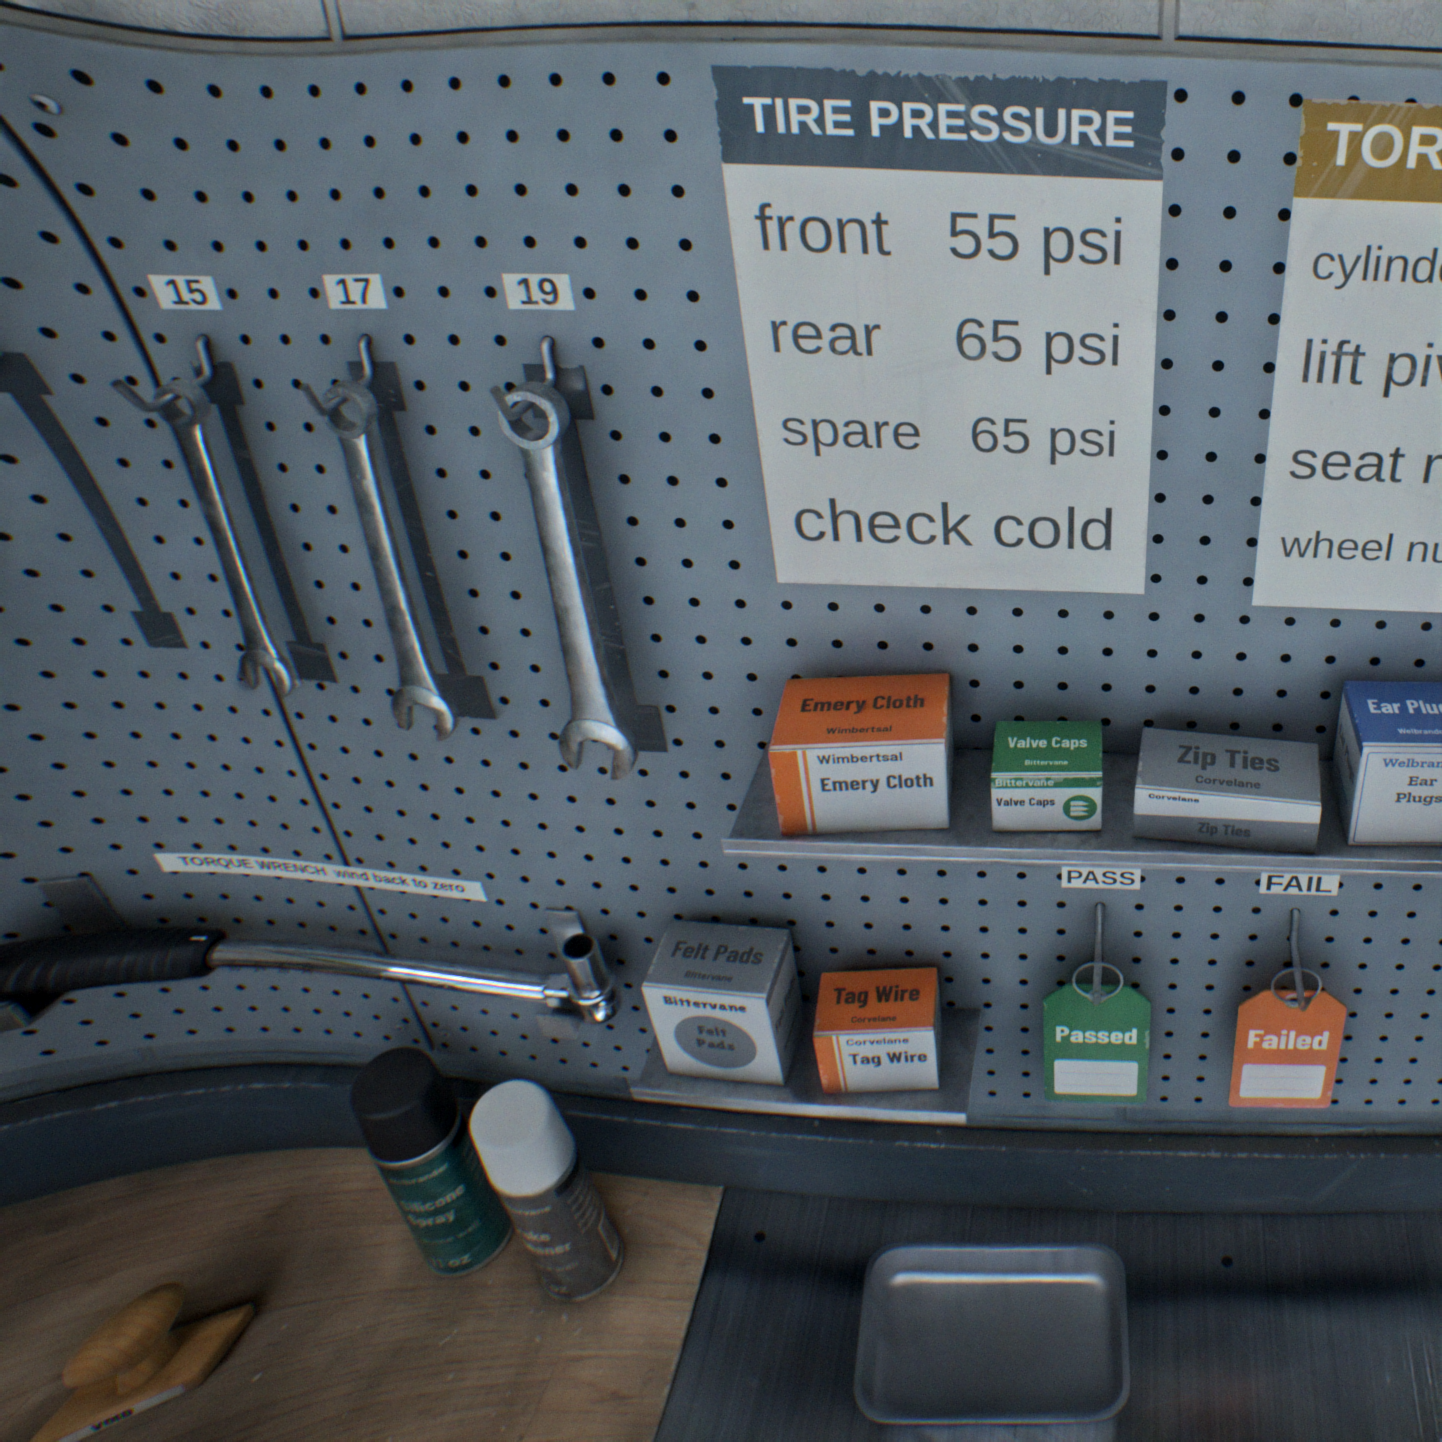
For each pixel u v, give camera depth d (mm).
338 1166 939
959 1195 954
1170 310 572
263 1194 925
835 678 666
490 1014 841
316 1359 837
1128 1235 948
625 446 609
